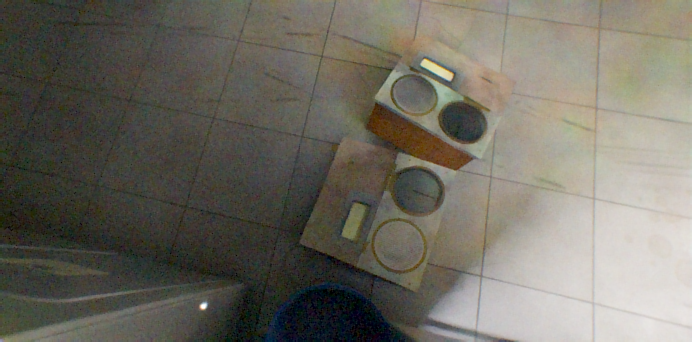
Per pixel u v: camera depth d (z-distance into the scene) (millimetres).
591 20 1259
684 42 1226
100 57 1271
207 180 1140
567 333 997
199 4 1321
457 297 1028
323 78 1226
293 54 1254
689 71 1197
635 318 1005
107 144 1182
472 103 970
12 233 803
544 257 1052
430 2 1298
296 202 1114
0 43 1295
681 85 1185
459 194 1108
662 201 1088
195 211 1114
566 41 1241
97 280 447
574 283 1031
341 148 993
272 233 1090
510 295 1026
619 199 1092
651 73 1199
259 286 1050
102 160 1167
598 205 1089
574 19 1262
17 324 234
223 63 1252
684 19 1249
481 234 1074
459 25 1269
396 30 1270
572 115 1168
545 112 1173
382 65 1234
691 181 1102
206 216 1109
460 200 1103
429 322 1012
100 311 311
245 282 1054
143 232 1101
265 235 1089
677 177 1106
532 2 1286
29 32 1305
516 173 1121
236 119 1194
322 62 1243
